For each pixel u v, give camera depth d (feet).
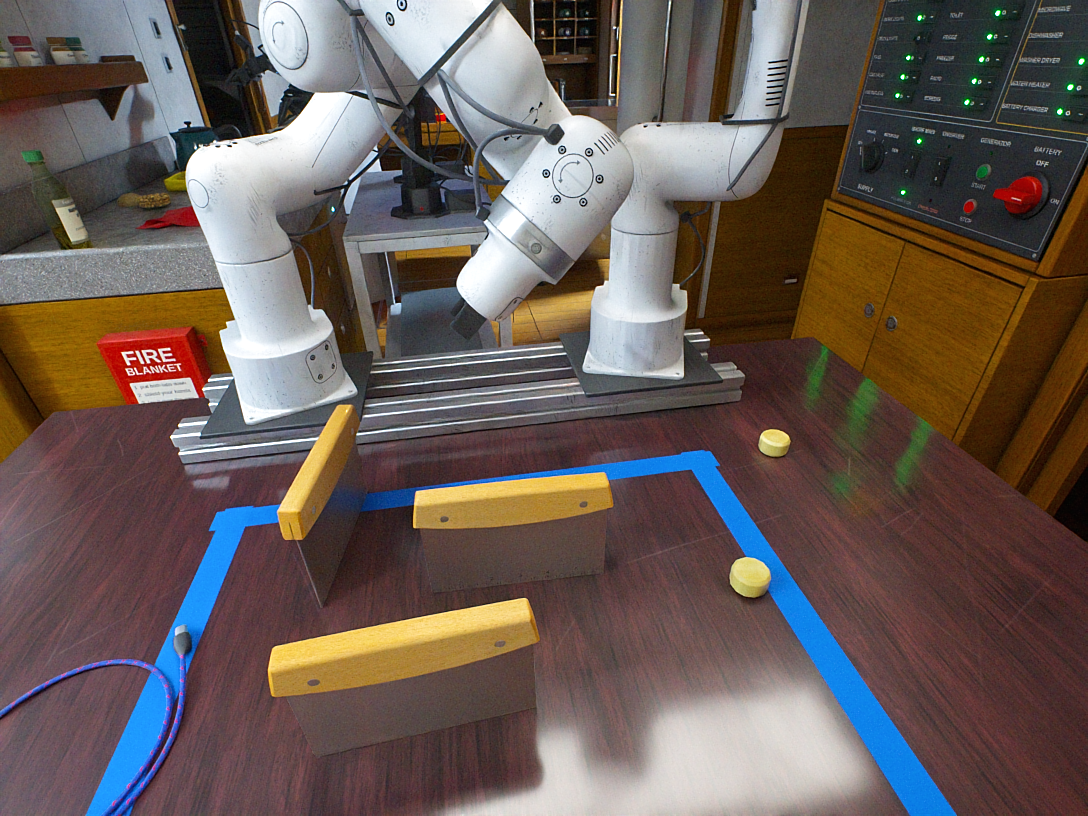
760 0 1.721
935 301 4.047
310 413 2.188
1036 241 3.340
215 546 1.817
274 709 1.363
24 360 4.077
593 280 11.951
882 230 4.523
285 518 1.410
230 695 1.395
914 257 4.186
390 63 1.593
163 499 2.016
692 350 2.558
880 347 4.628
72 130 5.098
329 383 2.243
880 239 4.495
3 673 1.460
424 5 1.231
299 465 2.164
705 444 2.216
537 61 1.302
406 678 1.184
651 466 2.108
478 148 1.293
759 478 2.038
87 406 4.344
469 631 1.105
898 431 2.259
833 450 2.165
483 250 1.410
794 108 8.041
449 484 2.048
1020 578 1.639
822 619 1.539
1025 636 1.481
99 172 5.333
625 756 1.255
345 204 10.029
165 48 7.093
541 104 1.372
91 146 5.342
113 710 1.370
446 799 1.192
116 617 1.597
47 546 1.835
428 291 8.704
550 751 1.268
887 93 4.306
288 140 1.988
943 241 3.981
